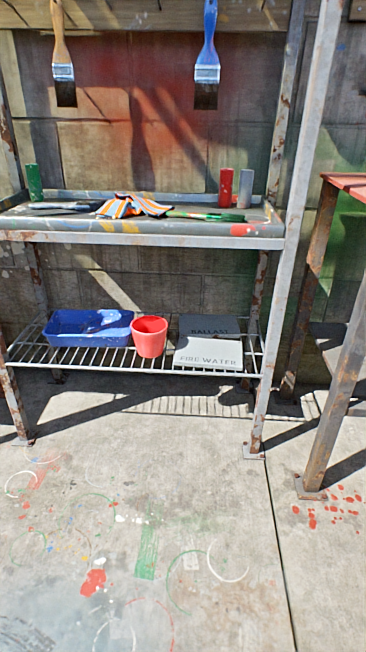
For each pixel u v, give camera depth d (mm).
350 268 1236
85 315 1224
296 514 1015
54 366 1042
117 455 1178
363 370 1003
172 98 1006
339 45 928
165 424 1297
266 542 948
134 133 1056
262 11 857
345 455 1192
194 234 822
